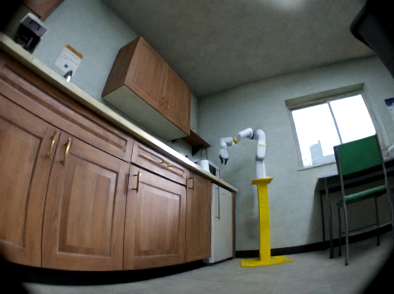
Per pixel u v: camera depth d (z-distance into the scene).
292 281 0.831
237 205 2.487
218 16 2.062
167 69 2.182
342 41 2.062
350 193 1.794
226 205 2.183
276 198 2.271
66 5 1.287
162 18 2.089
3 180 0.448
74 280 0.633
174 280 1.071
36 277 0.475
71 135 0.787
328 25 1.895
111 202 0.911
